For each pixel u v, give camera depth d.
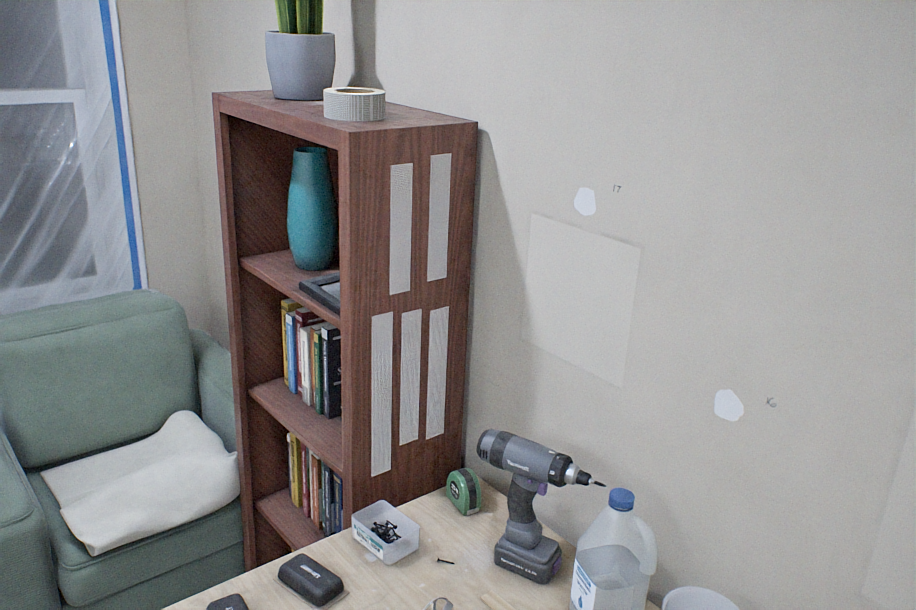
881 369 1.014
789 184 1.060
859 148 0.980
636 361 1.336
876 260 0.992
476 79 1.509
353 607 1.325
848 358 1.045
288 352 1.969
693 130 1.159
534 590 1.381
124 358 2.321
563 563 1.450
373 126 1.395
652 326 1.293
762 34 1.048
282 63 1.627
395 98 1.729
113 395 2.314
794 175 1.052
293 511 2.110
